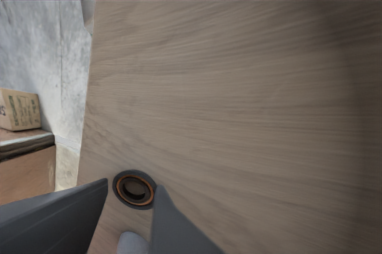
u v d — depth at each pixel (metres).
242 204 0.065
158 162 0.077
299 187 0.056
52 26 1.018
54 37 1.037
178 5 0.055
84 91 1.047
